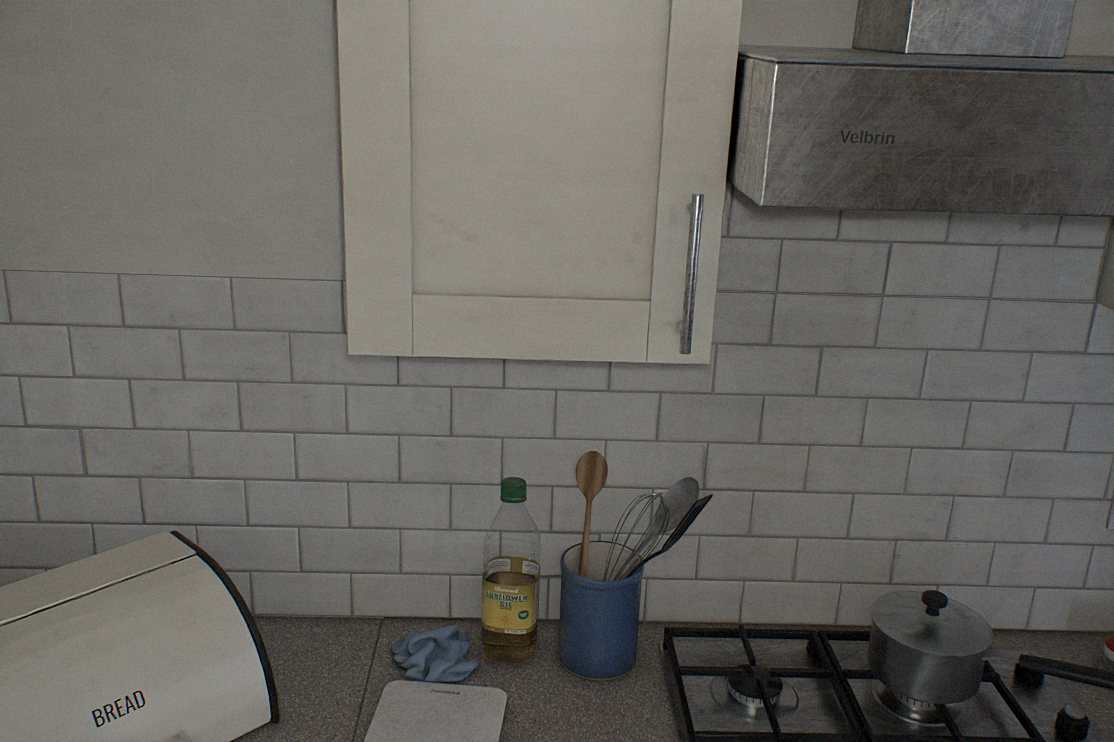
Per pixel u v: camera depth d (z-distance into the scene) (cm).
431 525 154.7
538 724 137.2
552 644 154.7
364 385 147.3
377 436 149.9
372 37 100.8
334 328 144.2
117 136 135.4
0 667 117.9
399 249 107.7
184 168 137.0
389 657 150.1
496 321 110.5
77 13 130.4
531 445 150.8
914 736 132.0
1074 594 161.3
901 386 149.2
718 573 158.6
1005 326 146.6
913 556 158.4
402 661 148.3
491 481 152.6
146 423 148.2
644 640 156.6
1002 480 154.5
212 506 152.7
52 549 154.3
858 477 153.8
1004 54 115.4
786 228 141.2
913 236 142.0
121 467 150.3
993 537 157.7
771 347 146.9
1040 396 150.2
